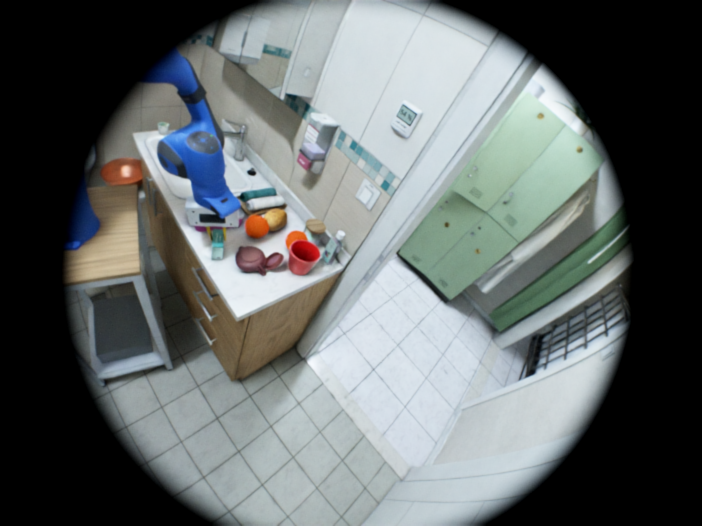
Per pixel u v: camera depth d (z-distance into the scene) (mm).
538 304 2086
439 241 2328
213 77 1247
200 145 498
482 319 2695
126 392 1070
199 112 549
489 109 545
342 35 701
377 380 1717
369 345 1873
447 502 885
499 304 2591
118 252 653
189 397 1196
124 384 1087
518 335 2340
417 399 1747
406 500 1090
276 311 906
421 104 637
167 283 1515
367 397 1609
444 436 1612
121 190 783
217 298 895
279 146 1071
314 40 685
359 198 859
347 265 1039
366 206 864
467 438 1411
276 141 1073
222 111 1289
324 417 1422
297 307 1038
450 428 1652
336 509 1136
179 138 511
